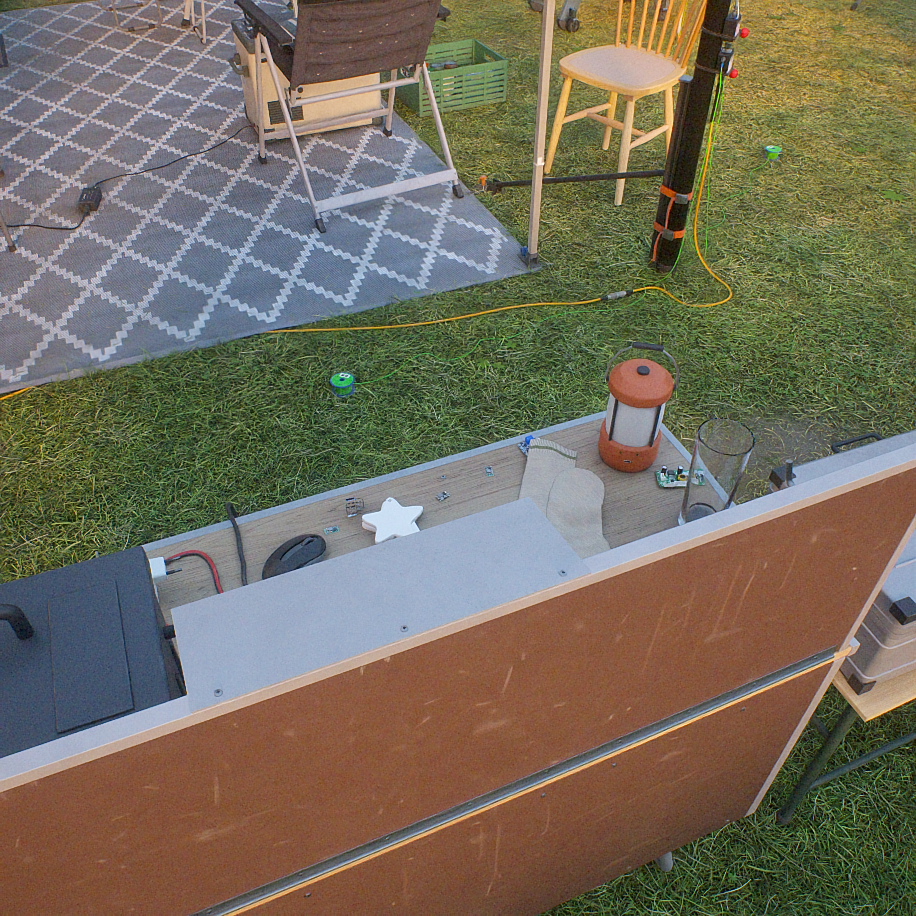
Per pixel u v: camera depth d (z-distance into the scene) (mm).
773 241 3131
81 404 2447
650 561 672
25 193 3399
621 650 757
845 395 2489
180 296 2846
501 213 3257
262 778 654
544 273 2956
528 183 3245
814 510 731
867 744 1689
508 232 3170
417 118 3921
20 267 2984
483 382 2502
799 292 2870
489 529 696
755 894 1479
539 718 781
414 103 3968
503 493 1174
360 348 2634
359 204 3328
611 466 1207
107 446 2318
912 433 1399
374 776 725
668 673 832
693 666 845
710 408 2443
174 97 4135
